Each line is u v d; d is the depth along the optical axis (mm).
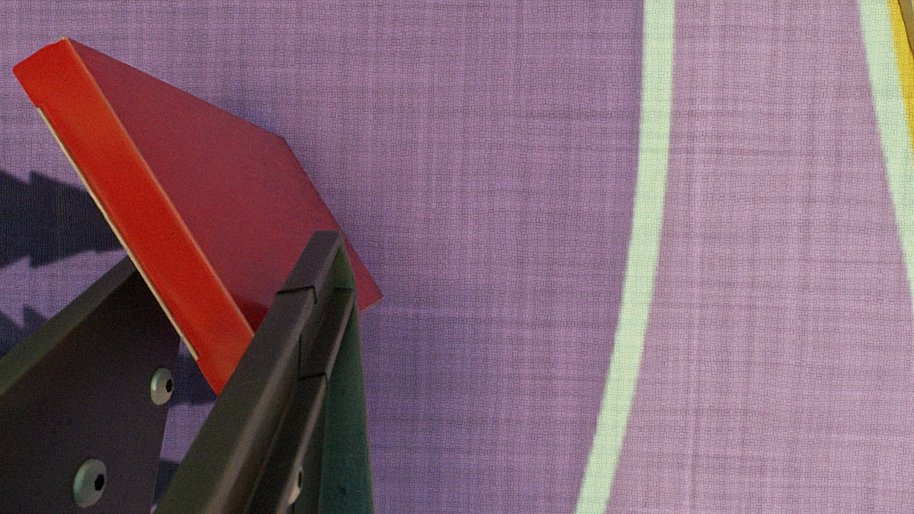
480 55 173
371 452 179
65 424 75
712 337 173
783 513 174
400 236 176
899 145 169
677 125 171
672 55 171
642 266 173
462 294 176
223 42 177
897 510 172
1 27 180
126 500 88
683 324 173
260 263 102
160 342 98
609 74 172
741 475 174
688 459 174
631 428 175
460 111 174
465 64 174
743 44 170
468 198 175
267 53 176
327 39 175
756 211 171
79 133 84
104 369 83
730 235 172
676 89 171
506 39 173
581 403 175
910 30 166
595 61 172
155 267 84
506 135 174
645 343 174
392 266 177
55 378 73
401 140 175
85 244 181
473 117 174
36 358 70
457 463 178
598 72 172
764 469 173
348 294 105
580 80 172
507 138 174
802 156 170
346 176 176
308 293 84
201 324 84
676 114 171
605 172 173
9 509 65
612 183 173
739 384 173
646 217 173
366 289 161
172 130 100
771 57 170
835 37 169
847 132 169
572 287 174
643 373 174
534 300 175
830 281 171
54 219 181
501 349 176
